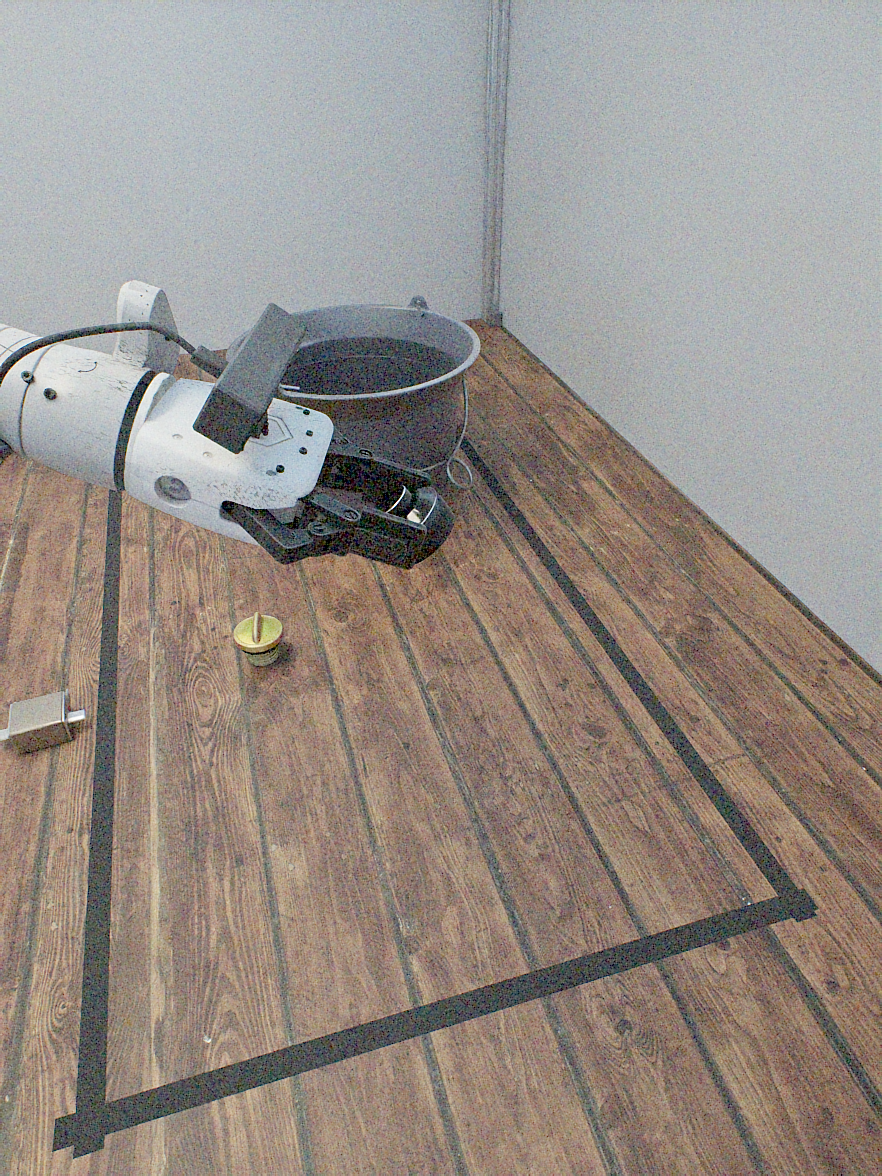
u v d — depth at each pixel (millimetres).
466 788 689
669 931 581
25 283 1386
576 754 717
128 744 738
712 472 1008
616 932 582
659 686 785
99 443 412
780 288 825
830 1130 479
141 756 726
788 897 601
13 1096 502
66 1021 539
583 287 1254
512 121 1396
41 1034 532
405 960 568
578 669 807
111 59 1231
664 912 594
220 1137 482
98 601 913
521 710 763
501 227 1540
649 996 545
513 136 1404
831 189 734
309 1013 540
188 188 1370
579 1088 500
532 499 1077
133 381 417
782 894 603
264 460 418
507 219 1503
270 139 1360
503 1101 495
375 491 494
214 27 1244
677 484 1095
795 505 867
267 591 922
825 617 854
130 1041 528
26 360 407
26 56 1200
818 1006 537
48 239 1356
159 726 755
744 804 670
